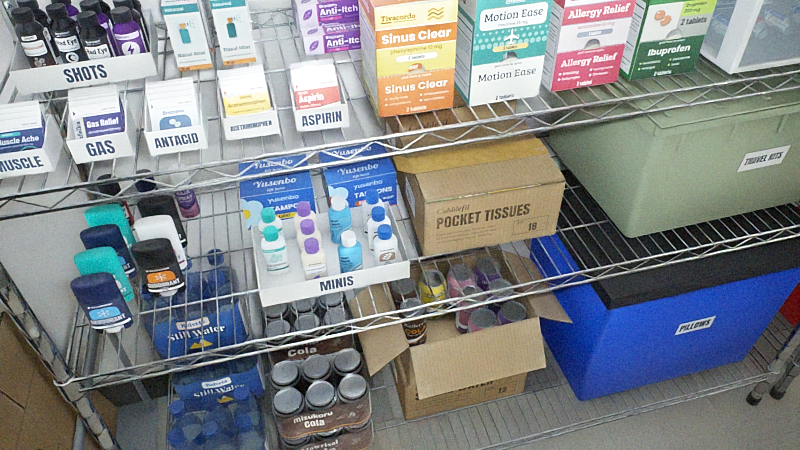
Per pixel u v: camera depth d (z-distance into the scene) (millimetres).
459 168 1052
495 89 797
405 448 1541
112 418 1583
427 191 1006
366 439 1336
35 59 868
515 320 1298
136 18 878
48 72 834
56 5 849
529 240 1655
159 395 1660
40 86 843
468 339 1256
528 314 1338
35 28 848
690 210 1089
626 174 1046
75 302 1386
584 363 1379
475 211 1028
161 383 1640
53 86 848
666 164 981
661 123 907
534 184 1018
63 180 1182
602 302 1187
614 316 1230
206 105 1158
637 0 799
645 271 1204
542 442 1548
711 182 1049
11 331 1316
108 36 852
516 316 1309
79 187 690
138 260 952
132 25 843
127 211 1123
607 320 1238
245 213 1104
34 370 1345
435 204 997
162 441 1565
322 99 768
